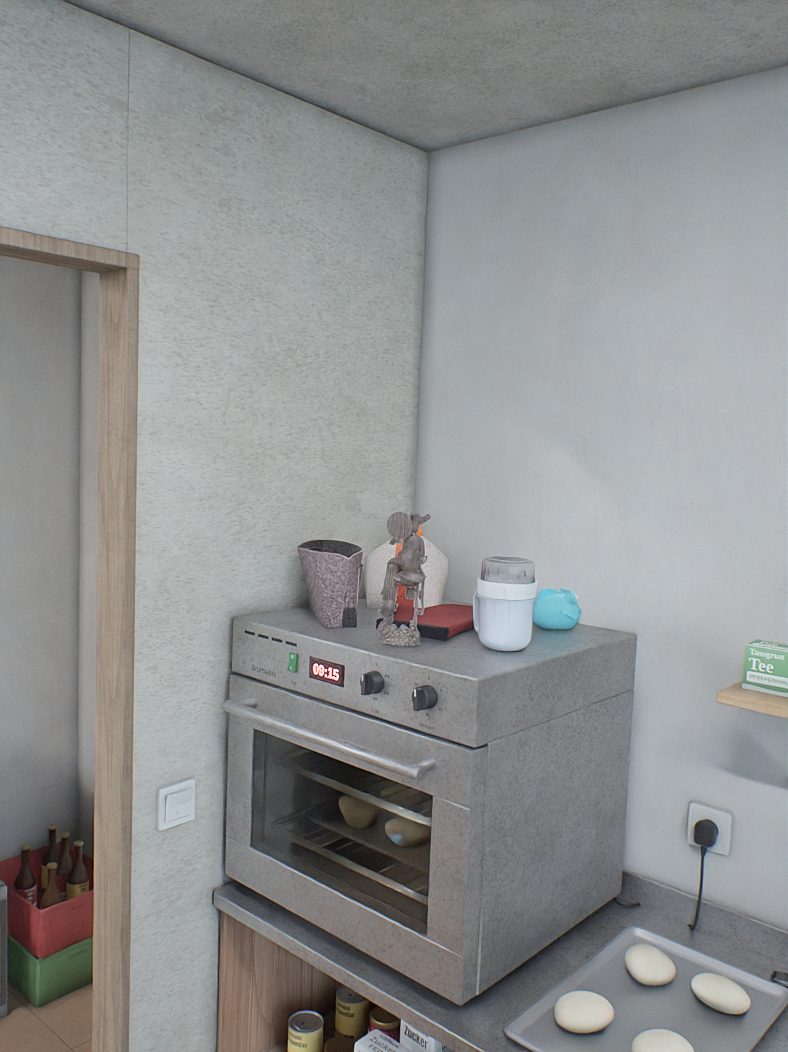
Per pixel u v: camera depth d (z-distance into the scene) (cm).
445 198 209.8
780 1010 146.7
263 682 172.8
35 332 309.4
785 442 161.0
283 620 175.8
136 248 157.7
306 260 187.0
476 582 208.5
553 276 191.4
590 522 188.0
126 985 169.1
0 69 137.9
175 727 173.1
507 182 198.2
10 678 313.8
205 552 174.6
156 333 162.2
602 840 172.8
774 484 162.6
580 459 188.9
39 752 324.4
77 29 146.3
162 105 159.0
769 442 162.9
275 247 180.7
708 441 170.4
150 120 157.5
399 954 150.1
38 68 142.2
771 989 153.9
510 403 200.1
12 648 313.4
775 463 162.4
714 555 170.6
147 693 167.7
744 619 167.3
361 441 204.0
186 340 167.1
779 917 165.3
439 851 143.3
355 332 199.5
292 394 187.5
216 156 168.3
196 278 167.5
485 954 145.8
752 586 166.0
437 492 215.1
